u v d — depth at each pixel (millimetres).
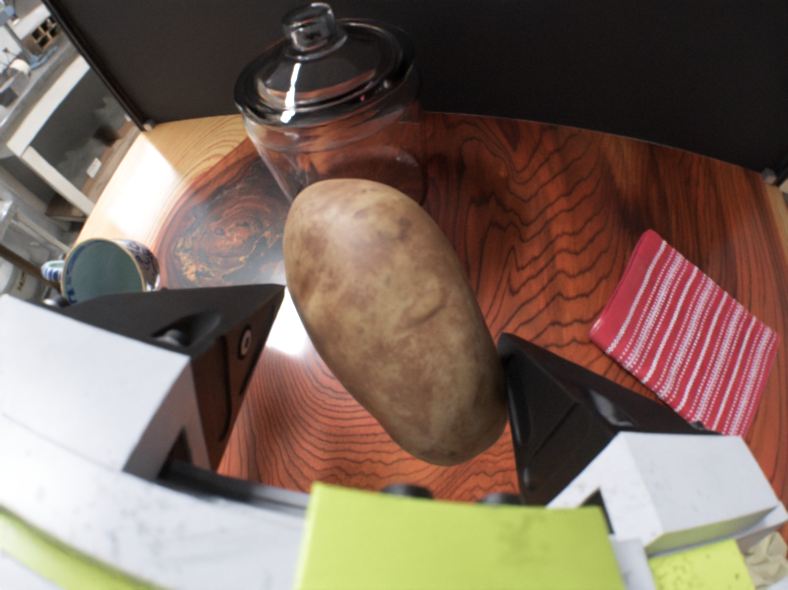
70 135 1739
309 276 105
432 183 466
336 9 388
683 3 255
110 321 55
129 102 576
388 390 96
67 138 1723
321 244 102
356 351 97
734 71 292
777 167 372
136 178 578
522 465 84
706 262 366
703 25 265
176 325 64
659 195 413
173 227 507
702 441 55
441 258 99
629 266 361
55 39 1281
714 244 373
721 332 320
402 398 95
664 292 351
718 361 309
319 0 378
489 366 98
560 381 81
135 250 246
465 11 361
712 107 353
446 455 103
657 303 347
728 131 372
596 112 440
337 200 105
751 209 383
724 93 326
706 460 51
